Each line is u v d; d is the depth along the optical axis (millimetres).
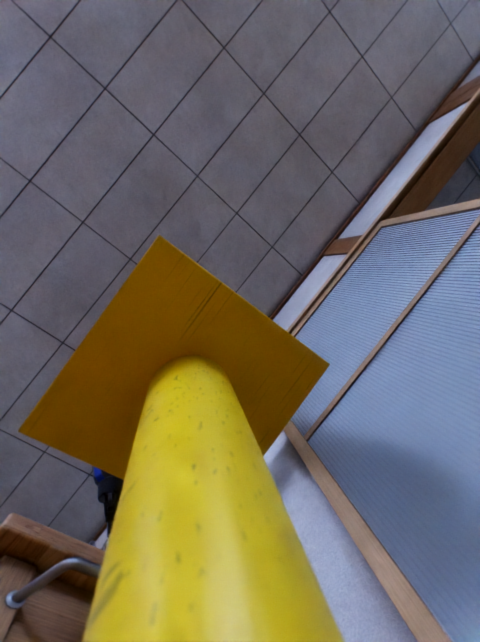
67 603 573
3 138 1793
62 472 2226
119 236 2035
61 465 2215
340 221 2394
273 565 159
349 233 2248
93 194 1955
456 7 2308
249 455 263
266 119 2125
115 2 1804
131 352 487
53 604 557
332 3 2092
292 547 185
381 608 675
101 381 484
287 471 1182
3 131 1787
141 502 208
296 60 2103
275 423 574
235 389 542
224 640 121
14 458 2129
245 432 311
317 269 2297
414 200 1875
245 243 2245
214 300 504
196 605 133
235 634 123
